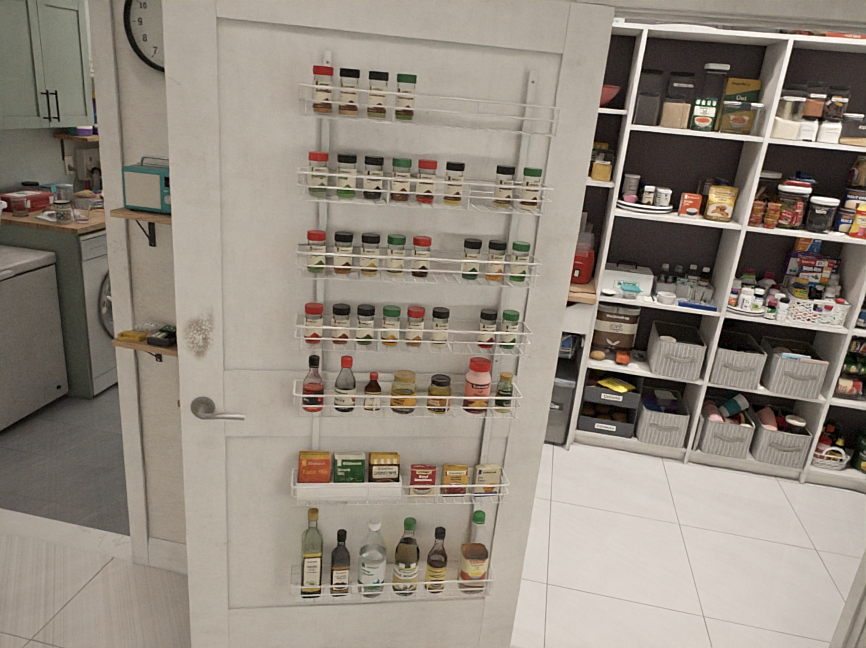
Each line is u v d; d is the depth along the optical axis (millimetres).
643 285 3512
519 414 1951
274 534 1980
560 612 2497
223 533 1942
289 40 1523
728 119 3279
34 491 2915
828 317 3266
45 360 3516
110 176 2044
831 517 3269
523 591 2587
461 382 1872
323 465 1868
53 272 3479
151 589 2429
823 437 3548
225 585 2006
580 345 3748
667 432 3597
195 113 1538
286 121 1582
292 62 1540
